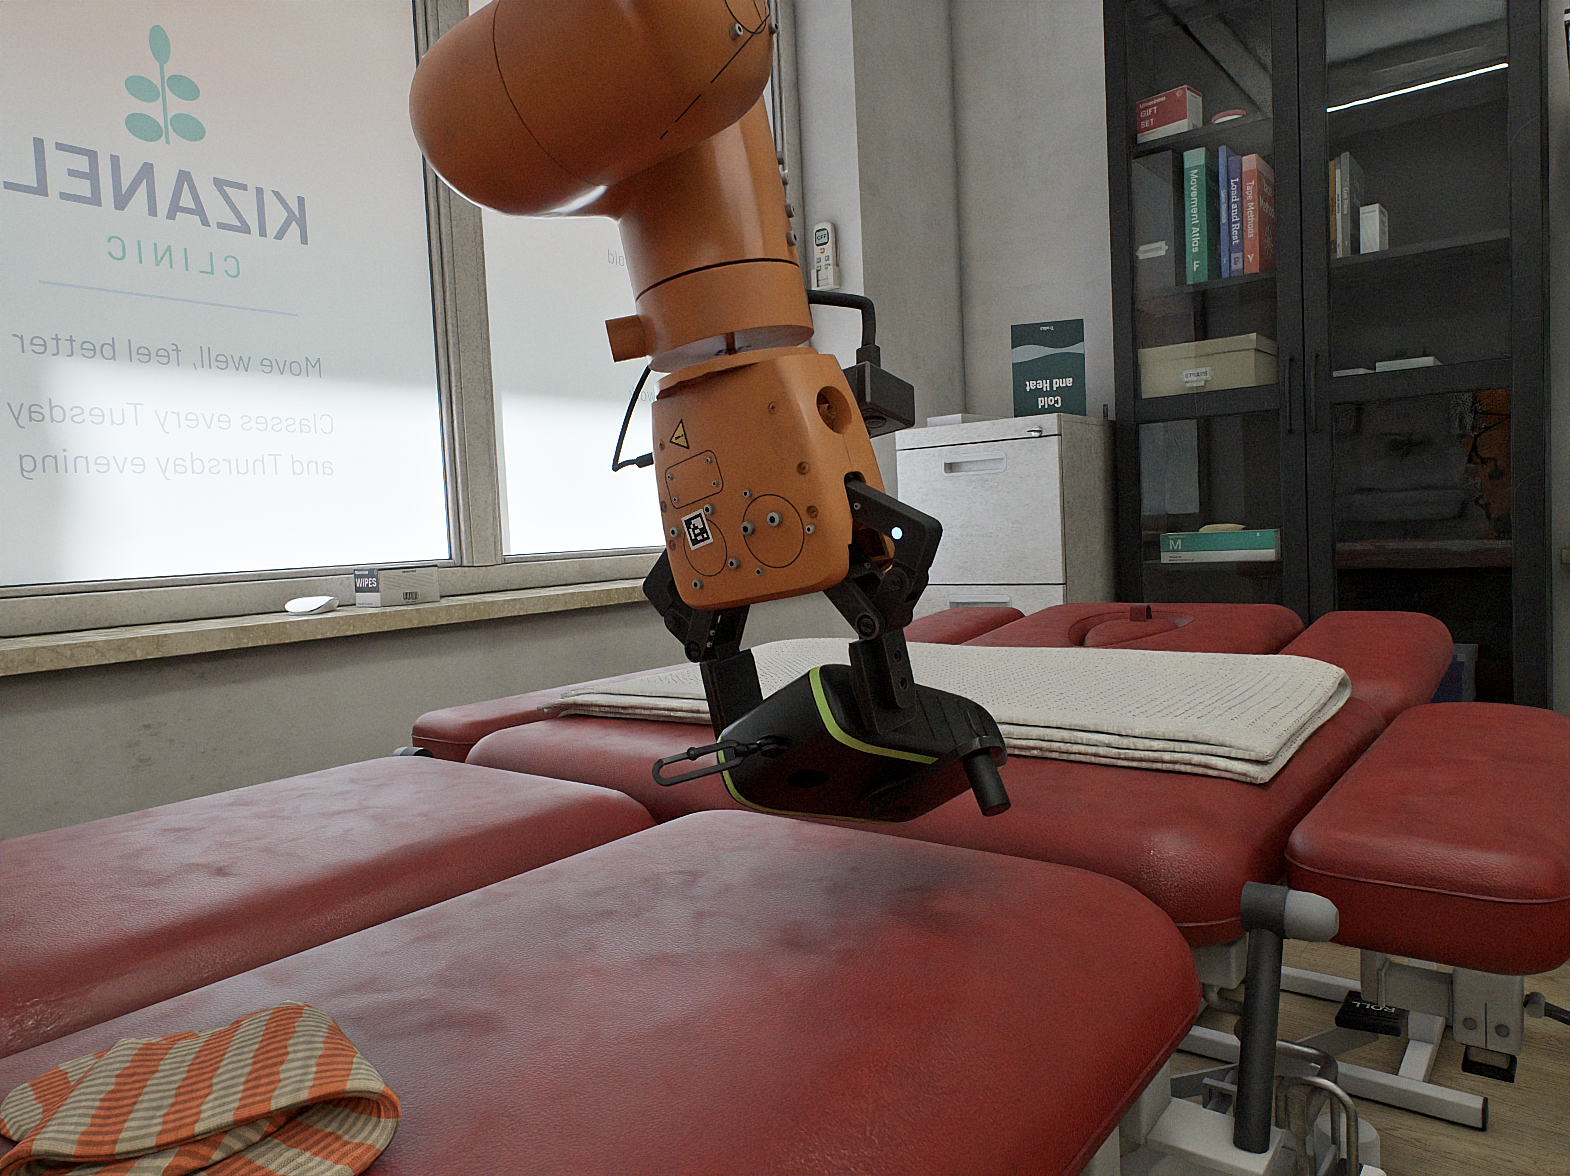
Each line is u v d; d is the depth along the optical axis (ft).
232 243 5.183
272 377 5.336
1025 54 9.165
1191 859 1.881
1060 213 9.076
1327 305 6.954
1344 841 1.829
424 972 1.413
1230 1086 3.764
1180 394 7.588
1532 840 1.750
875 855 1.840
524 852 2.123
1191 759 2.278
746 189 1.425
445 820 2.197
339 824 2.190
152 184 4.899
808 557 1.420
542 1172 0.957
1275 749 2.307
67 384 4.626
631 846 1.961
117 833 2.201
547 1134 1.015
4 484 4.443
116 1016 1.519
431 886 1.951
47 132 4.570
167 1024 1.305
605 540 7.102
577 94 1.177
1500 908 1.676
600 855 1.918
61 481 4.606
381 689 5.106
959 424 7.825
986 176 9.473
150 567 4.886
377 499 5.788
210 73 5.105
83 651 4.010
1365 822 1.883
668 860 1.855
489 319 6.372
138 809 4.261
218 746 4.507
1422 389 6.658
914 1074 1.136
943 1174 1.036
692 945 1.461
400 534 5.897
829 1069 1.129
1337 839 1.838
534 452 6.635
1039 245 9.213
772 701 1.484
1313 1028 5.394
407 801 2.368
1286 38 6.988
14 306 4.473
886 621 1.411
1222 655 3.272
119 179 4.791
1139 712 2.654
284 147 5.389
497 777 2.590
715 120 1.206
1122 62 7.658
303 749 4.800
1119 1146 1.707
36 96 4.539
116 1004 1.527
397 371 5.887
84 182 4.681
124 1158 0.939
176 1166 0.937
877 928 1.495
